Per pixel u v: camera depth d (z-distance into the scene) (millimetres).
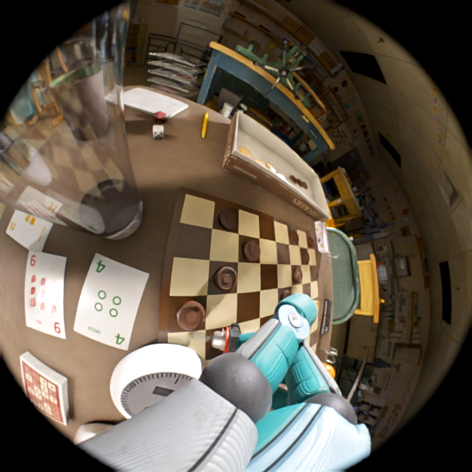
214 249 140
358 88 835
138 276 96
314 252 268
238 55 385
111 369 54
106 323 69
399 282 1354
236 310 134
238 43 799
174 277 111
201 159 168
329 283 291
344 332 2012
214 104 1075
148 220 113
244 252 154
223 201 165
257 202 204
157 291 102
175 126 159
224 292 133
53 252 54
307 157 1239
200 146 174
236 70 519
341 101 1310
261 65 419
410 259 1205
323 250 277
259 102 1689
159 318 94
